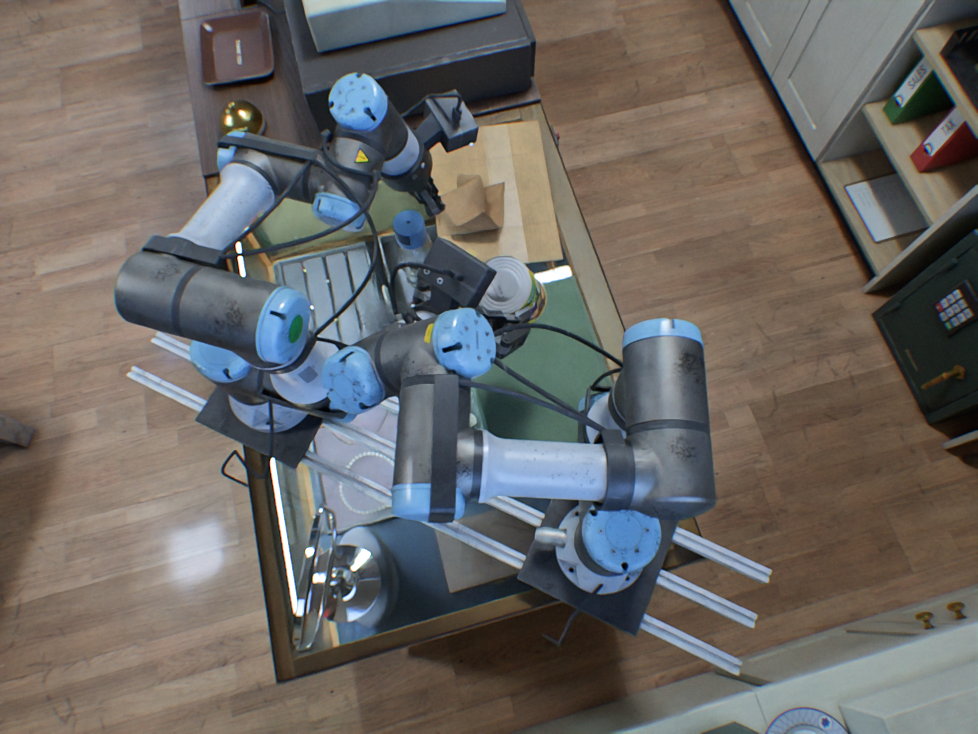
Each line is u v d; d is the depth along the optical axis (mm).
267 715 1732
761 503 1907
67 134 2385
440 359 565
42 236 2239
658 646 1779
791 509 1901
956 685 1140
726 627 1794
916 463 1943
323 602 862
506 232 1162
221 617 1816
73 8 2594
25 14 2586
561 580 939
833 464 1944
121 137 2378
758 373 2044
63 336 2111
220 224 696
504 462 553
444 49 1167
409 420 556
